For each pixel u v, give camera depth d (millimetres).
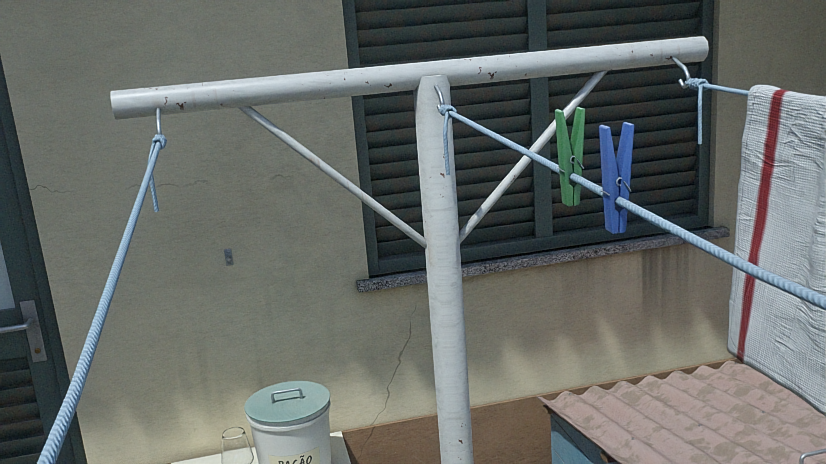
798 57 2590
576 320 2641
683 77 2578
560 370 2675
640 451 2046
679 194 2679
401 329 2502
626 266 2635
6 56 2051
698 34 2537
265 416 2152
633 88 2531
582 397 2542
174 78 2160
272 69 2214
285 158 2284
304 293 2398
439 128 978
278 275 2365
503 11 2384
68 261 2214
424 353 2541
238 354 2397
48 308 2263
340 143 2310
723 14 2490
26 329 2276
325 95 948
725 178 2639
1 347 2277
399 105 2381
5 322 2262
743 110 2591
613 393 2547
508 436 2678
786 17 2544
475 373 2602
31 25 2047
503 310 2569
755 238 896
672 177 2650
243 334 2385
